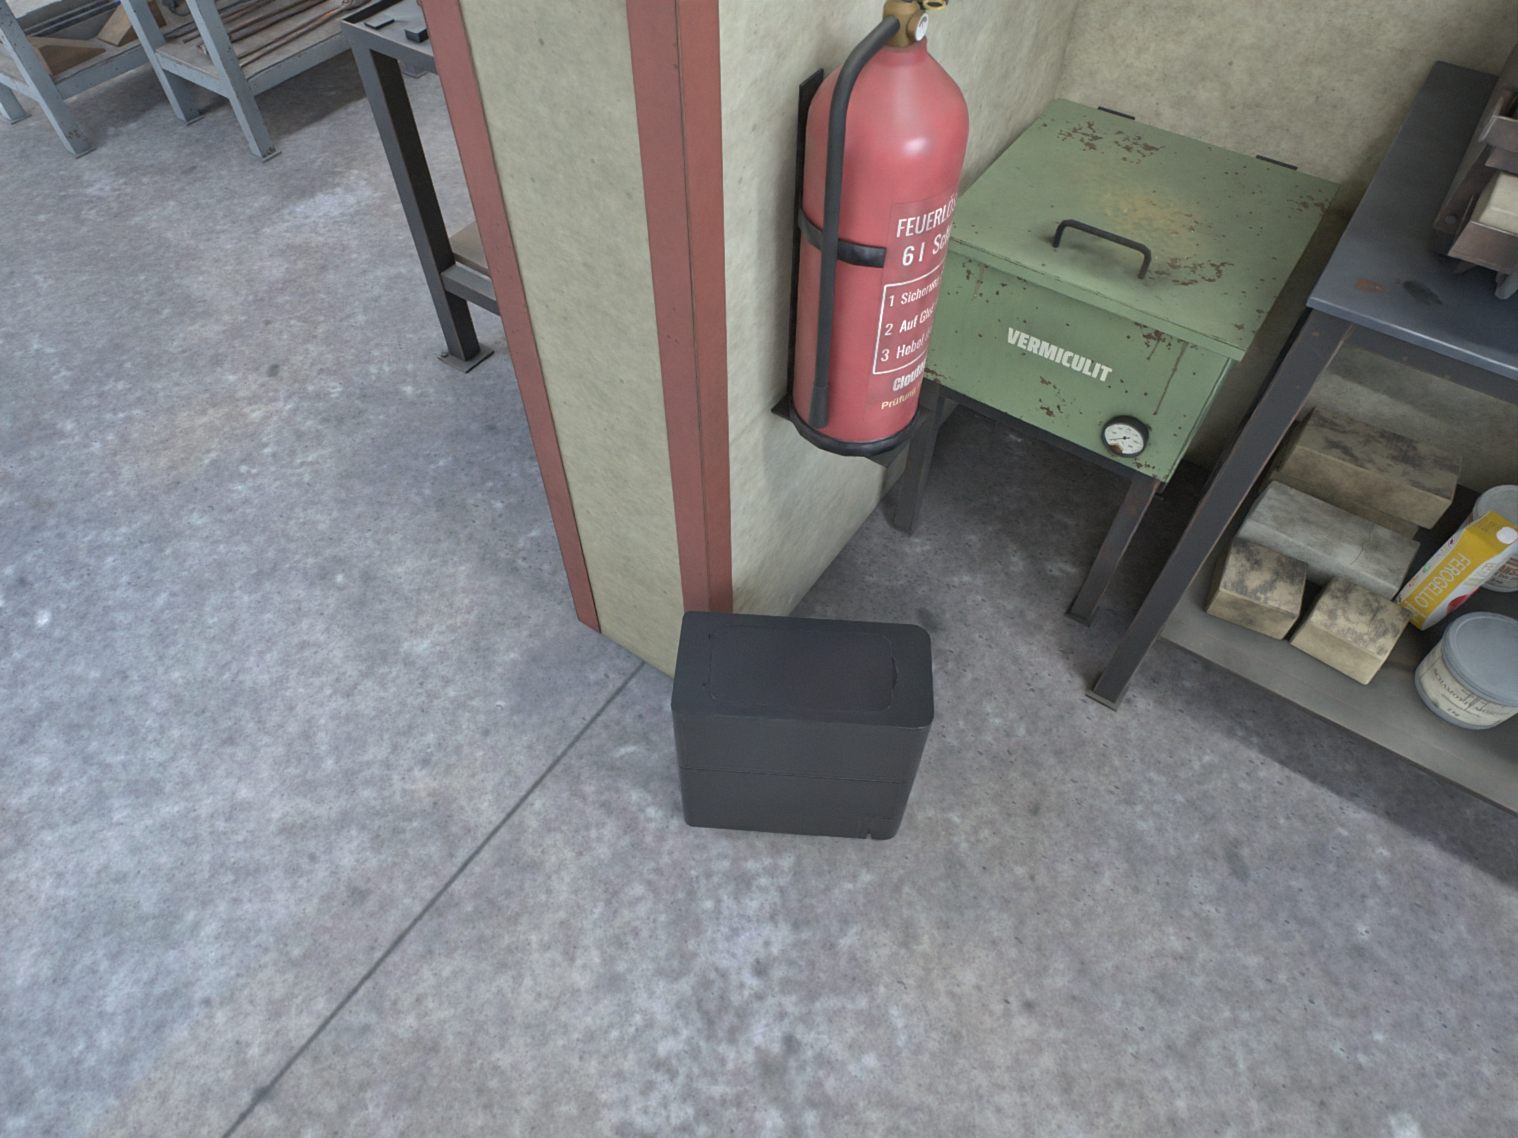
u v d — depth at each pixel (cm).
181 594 174.4
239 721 158.9
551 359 117.7
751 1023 131.2
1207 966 135.8
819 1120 124.2
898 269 96.3
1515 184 85.6
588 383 116.4
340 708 160.3
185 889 142.1
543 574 177.2
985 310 137.1
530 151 94.1
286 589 175.1
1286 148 146.4
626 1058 128.6
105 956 136.3
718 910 140.4
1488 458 159.9
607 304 103.5
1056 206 135.1
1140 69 150.9
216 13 234.4
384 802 150.4
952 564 178.8
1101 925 139.2
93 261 234.4
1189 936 138.3
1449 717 133.9
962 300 138.3
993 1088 126.5
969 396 149.8
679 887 142.4
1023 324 134.9
